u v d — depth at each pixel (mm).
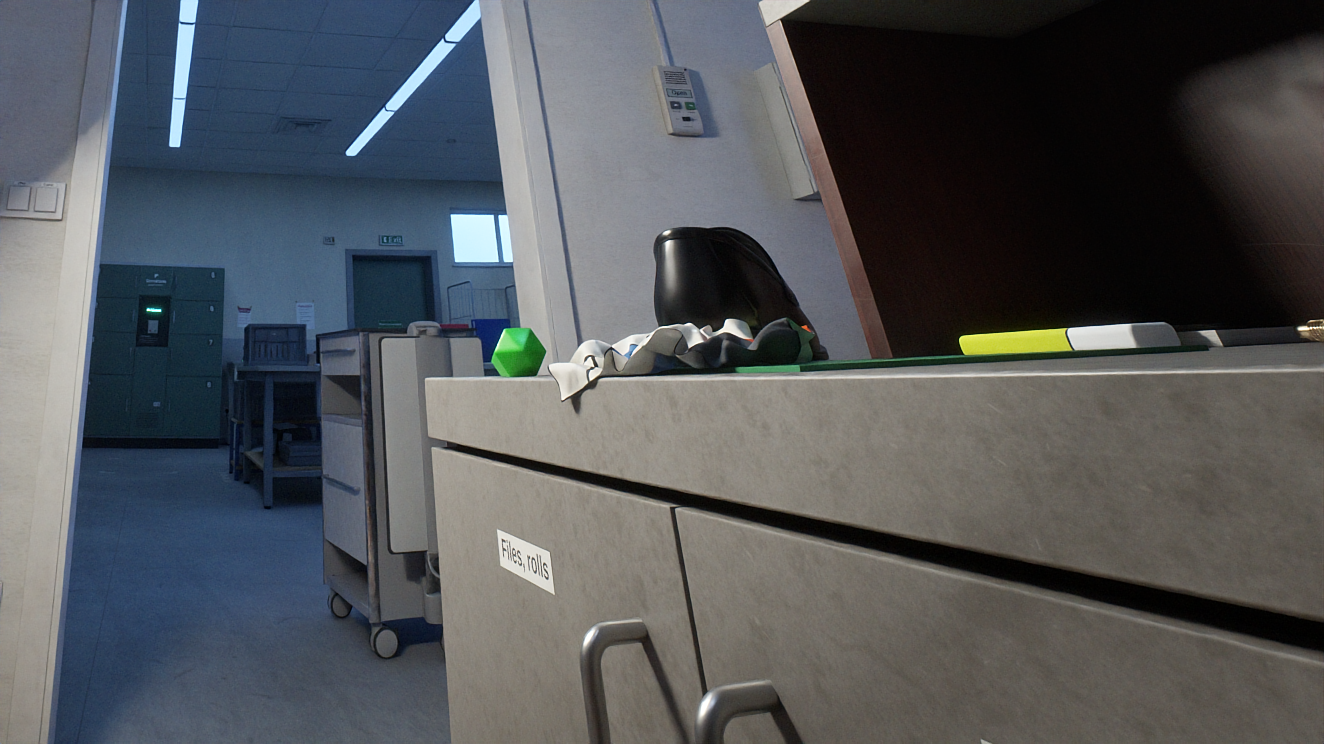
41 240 1585
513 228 1880
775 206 1919
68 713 1502
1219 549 143
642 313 1720
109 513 3729
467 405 540
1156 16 638
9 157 1660
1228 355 219
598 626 321
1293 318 531
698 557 295
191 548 3015
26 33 1813
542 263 1730
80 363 1470
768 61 2155
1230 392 145
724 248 477
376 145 7869
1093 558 164
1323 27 530
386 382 2072
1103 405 167
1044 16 714
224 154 8200
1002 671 180
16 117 1708
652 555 323
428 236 8896
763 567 262
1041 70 732
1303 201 532
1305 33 539
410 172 8919
